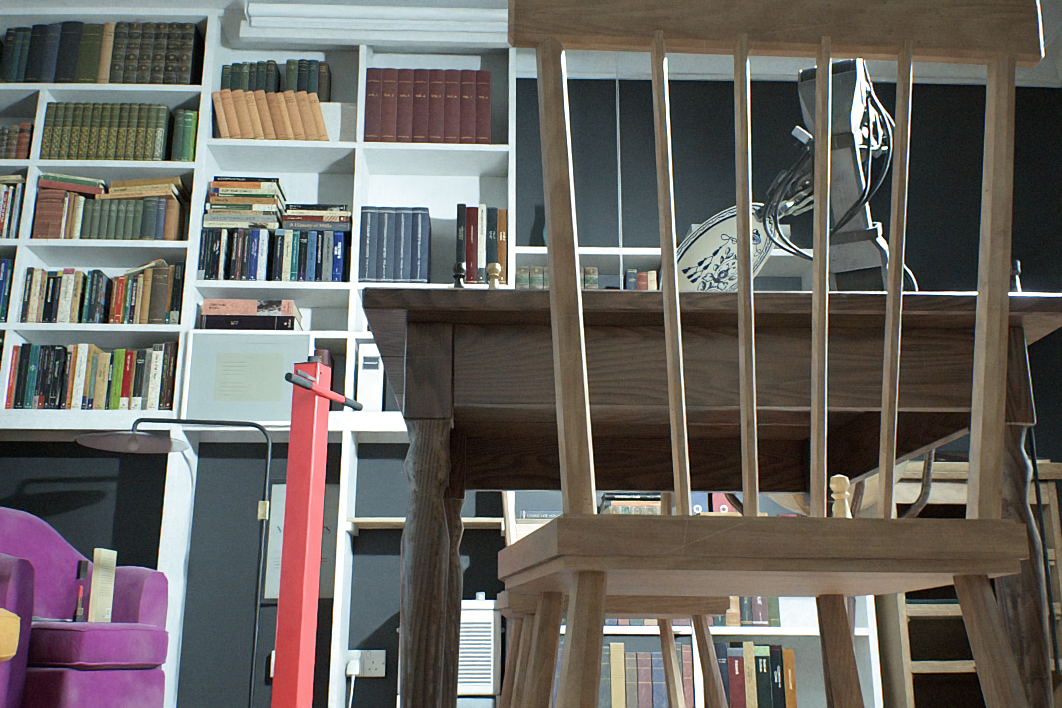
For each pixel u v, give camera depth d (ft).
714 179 13.585
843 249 4.919
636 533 2.483
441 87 13.042
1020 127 13.928
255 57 13.837
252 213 12.517
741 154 2.640
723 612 5.859
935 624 12.064
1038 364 13.051
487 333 3.895
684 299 3.773
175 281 12.245
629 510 11.140
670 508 7.271
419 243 12.471
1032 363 13.052
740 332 2.615
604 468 6.009
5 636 8.164
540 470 5.994
